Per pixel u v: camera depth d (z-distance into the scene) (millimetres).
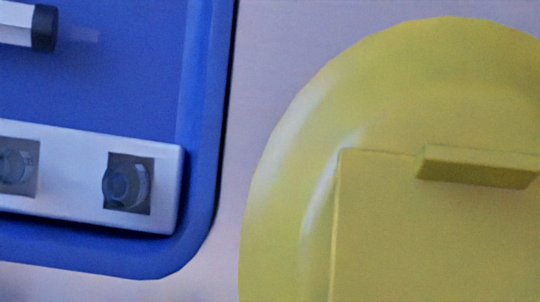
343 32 532
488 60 380
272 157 388
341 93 385
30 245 497
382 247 362
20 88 529
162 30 529
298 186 376
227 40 497
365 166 362
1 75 529
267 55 532
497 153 343
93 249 497
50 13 513
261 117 532
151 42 529
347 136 369
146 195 515
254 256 388
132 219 510
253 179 390
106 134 512
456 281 362
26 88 529
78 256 497
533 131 366
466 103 366
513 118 366
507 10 532
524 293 362
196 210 497
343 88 386
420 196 362
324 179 368
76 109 529
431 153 343
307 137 384
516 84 372
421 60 380
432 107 366
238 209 532
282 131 389
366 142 366
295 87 532
